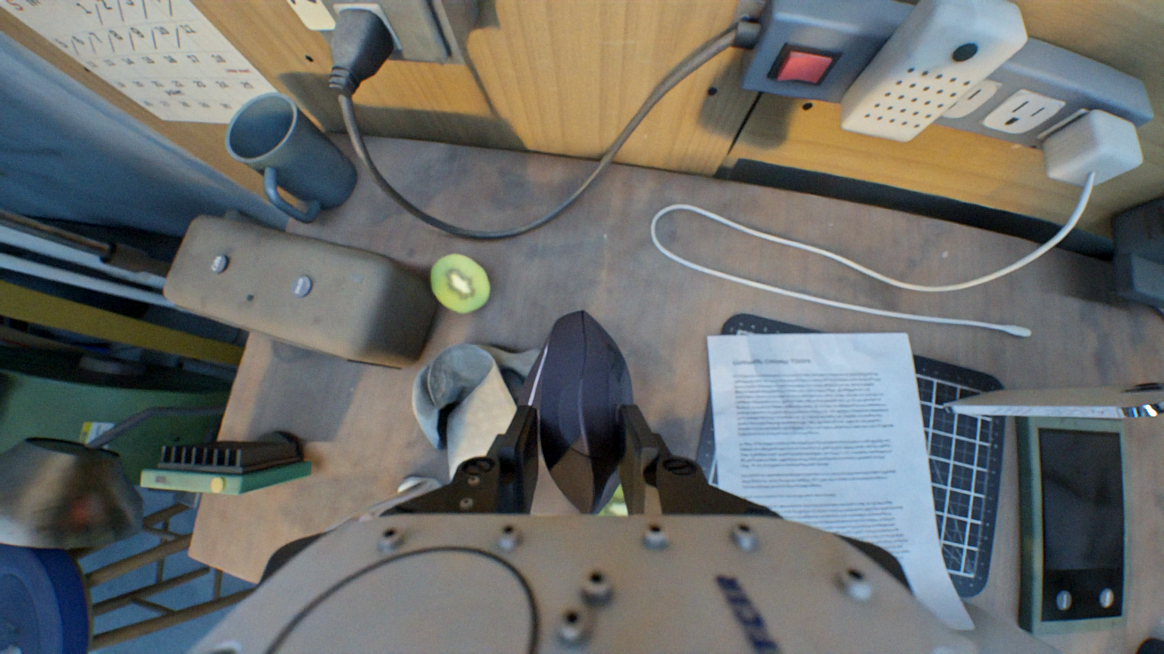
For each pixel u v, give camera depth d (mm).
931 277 328
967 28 133
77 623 599
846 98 200
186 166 664
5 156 712
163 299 799
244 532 327
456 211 372
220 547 326
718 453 309
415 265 364
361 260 254
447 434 300
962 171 277
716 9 206
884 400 308
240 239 265
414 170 385
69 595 605
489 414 282
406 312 292
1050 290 318
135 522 490
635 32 232
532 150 382
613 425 129
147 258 542
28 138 598
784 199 352
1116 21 140
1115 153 156
